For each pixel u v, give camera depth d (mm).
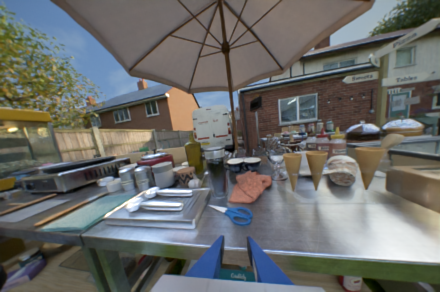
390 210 236
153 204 303
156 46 1231
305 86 3265
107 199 445
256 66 1818
